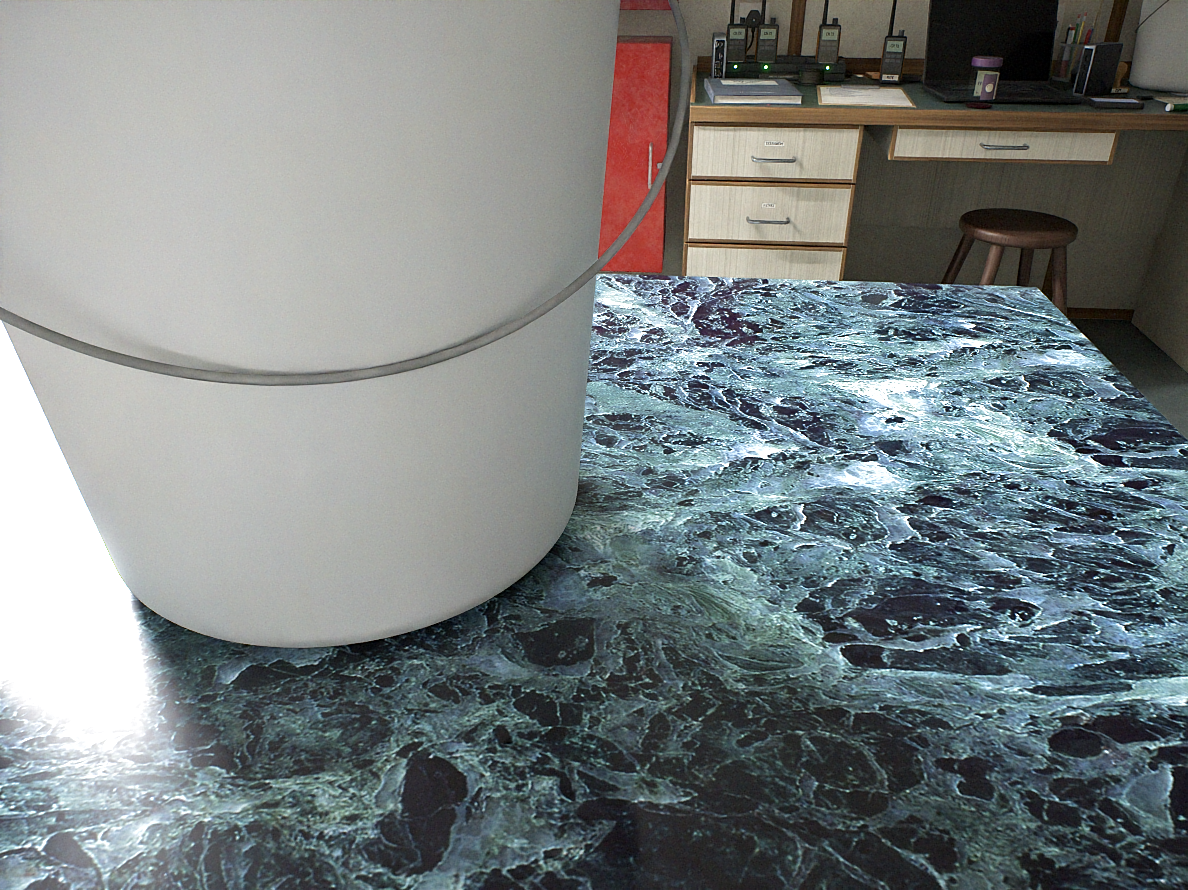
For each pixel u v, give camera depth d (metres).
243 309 0.277
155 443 0.309
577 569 0.420
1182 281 2.669
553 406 0.369
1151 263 2.853
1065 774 0.317
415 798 0.308
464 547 0.361
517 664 0.365
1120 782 0.313
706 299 0.736
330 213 0.267
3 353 0.642
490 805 0.306
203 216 0.260
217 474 0.312
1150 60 2.375
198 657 0.369
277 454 0.308
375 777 0.316
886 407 0.566
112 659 0.368
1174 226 2.728
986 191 2.801
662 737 0.332
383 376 0.302
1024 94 2.233
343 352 0.292
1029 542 0.439
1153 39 2.352
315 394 0.298
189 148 0.249
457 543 0.357
